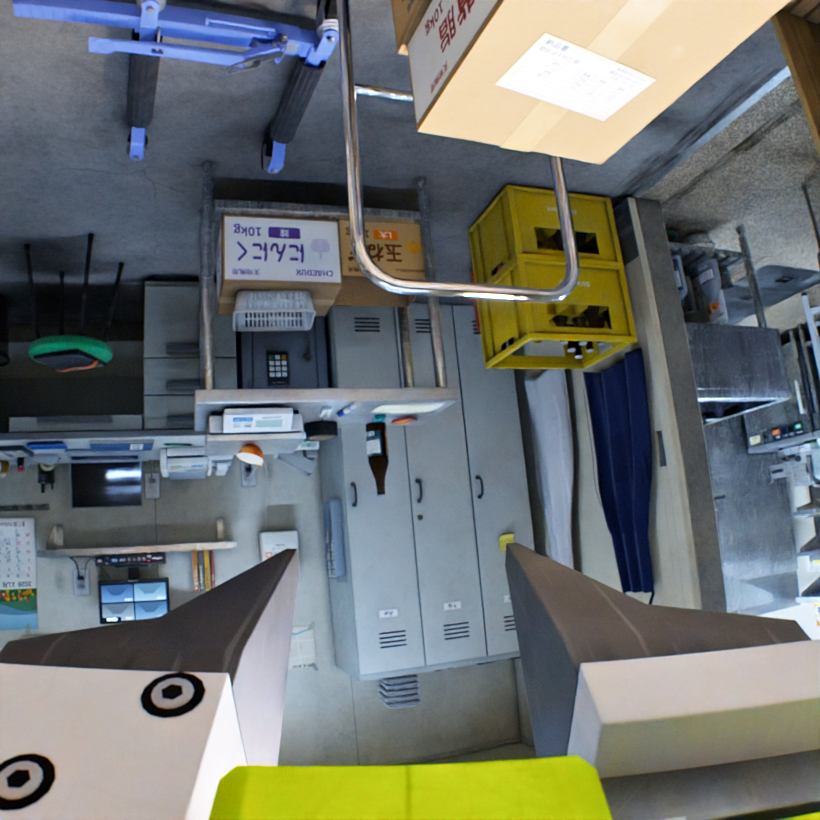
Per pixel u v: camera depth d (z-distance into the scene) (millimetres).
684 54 772
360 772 56
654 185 2438
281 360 3080
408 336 2483
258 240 2084
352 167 1063
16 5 1223
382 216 2202
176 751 72
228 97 1763
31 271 2398
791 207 2649
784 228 2854
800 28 1469
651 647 91
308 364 3128
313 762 3153
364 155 2125
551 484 2982
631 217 2480
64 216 2253
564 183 1210
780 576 4800
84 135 1828
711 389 2511
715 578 2262
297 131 1959
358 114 1908
